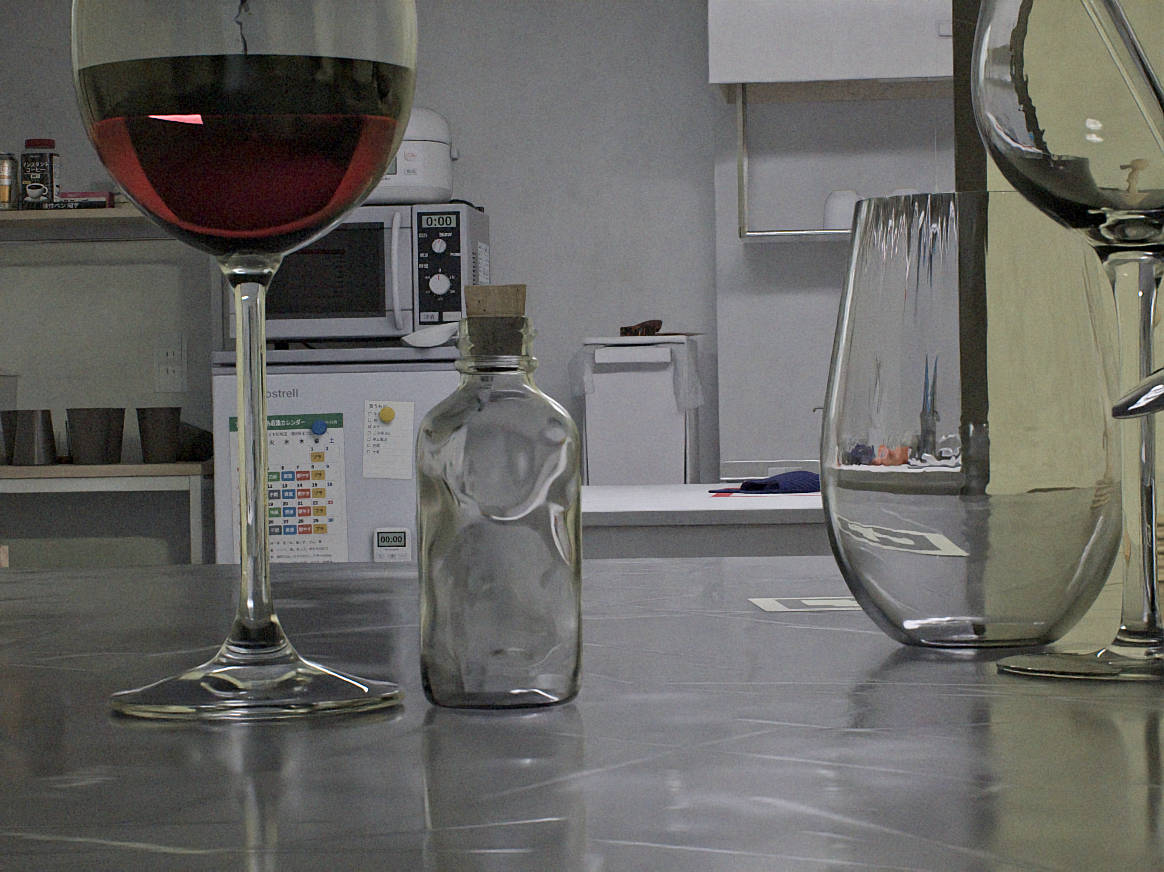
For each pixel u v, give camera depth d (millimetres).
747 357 5648
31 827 498
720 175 5650
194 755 601
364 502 5244
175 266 5883
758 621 955
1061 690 705
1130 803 503
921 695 699
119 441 5630
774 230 5423
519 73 5809
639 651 843
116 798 535
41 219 5683
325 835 482
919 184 5612
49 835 488
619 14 5788
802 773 553
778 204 5639
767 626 932
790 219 5637
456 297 5333
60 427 5910
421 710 685
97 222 5795
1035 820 485
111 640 924
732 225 5649
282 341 5546
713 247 5773
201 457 5732
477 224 5480
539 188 5807
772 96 5627
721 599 1071
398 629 948
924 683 729
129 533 5897
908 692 707
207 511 5880
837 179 5627
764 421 5645
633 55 5786
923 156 5610
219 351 5269
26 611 1075
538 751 597
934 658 802
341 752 601
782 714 661
